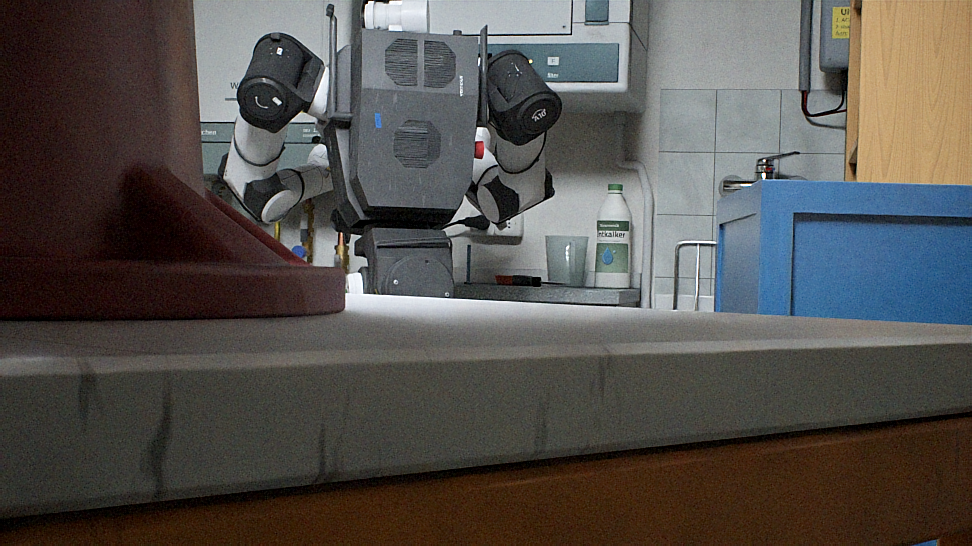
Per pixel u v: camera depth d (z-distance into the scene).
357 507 0.173
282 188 2.585
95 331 0.198
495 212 2.721
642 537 0.213
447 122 2.332
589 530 0.204
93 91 0.270
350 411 0.170
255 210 2.576
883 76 2.233
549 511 0.198
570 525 0.201
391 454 0.175
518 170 2.635
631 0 3.011
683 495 0.220
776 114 3.305
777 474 0.239
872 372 0.258
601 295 2.948
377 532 0.175
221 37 3.314
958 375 0.282
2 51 0.255
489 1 3.041
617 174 3.387
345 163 2.385
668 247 3.357
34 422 0.141
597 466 0.206
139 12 0.283
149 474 0.150
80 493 0.145
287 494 0.168
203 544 0.157
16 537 0.142
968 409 0.287
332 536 0.170
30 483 0.141
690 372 0.219
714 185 3.334
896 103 2.228
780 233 1.362
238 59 3.305
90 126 0.268
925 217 1.361
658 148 3.367
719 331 0.265
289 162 3.275
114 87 0.275
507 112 2.467
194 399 0.154
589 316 0.333
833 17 3.136
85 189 0.266
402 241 2.343
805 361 0.242
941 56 2.214
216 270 0.251
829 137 3.279
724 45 3.335
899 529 0.269
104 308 0.233
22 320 0.225
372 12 2.502
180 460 0.153
